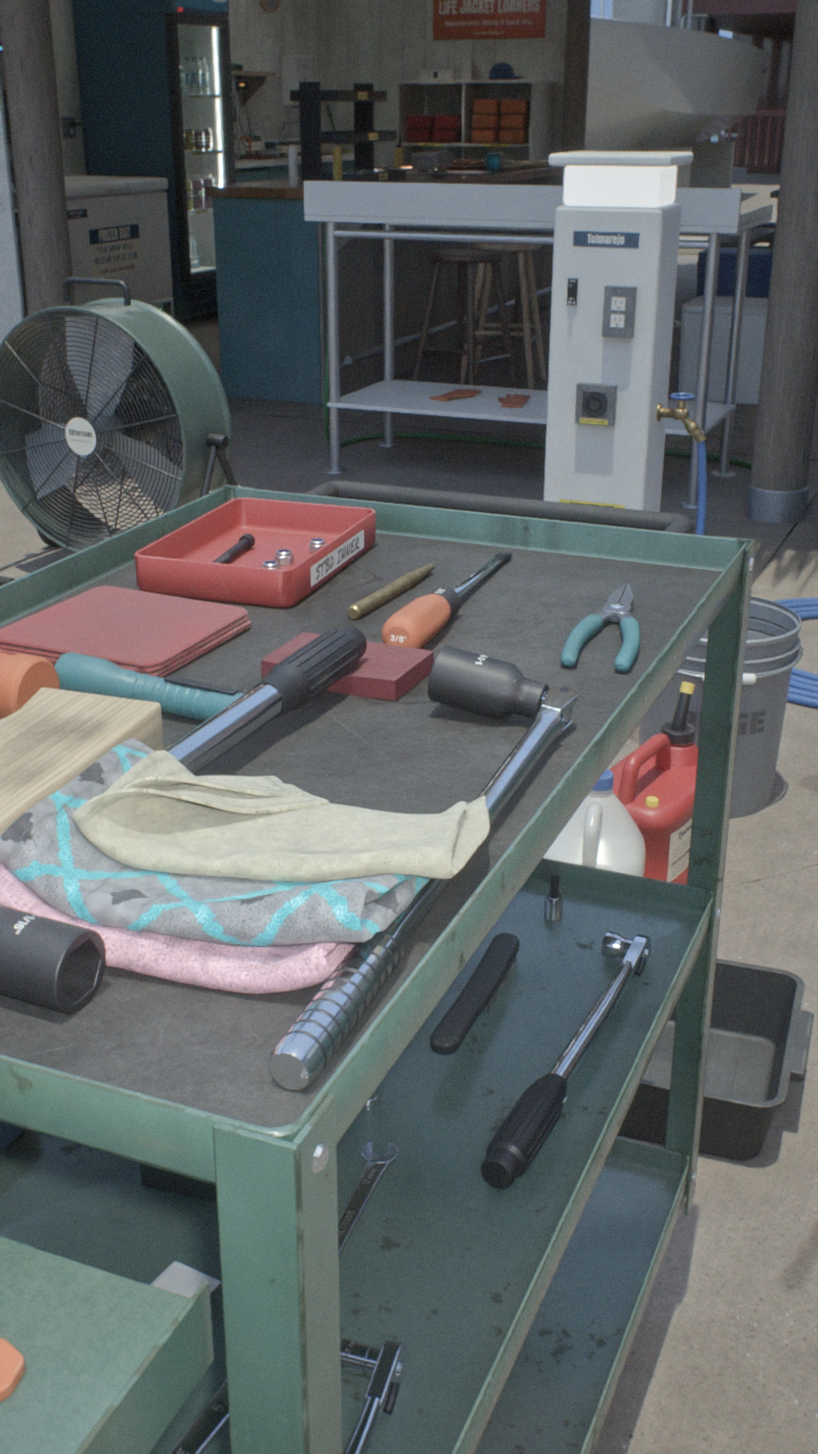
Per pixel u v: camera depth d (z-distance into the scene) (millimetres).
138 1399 563
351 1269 1045
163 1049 672
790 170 4467
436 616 1173
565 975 1396
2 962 689
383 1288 1028
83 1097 603
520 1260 1053
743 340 6656
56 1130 616
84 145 8887
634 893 1520
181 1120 585
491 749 984
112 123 8765
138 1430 567
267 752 980
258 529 1476
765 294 9012
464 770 953
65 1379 575
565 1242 1060
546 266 9663
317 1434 631
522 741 941
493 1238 1073
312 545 1397
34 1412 561
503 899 783
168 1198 1113
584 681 1100
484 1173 1116
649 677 1035
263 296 6706
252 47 10658
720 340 6695
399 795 918
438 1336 988
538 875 1557
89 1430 553
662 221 3442
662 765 2580
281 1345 603
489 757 972
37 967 681
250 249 6650
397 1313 1007
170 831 789
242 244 6657
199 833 788
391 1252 1060
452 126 11185
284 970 697
